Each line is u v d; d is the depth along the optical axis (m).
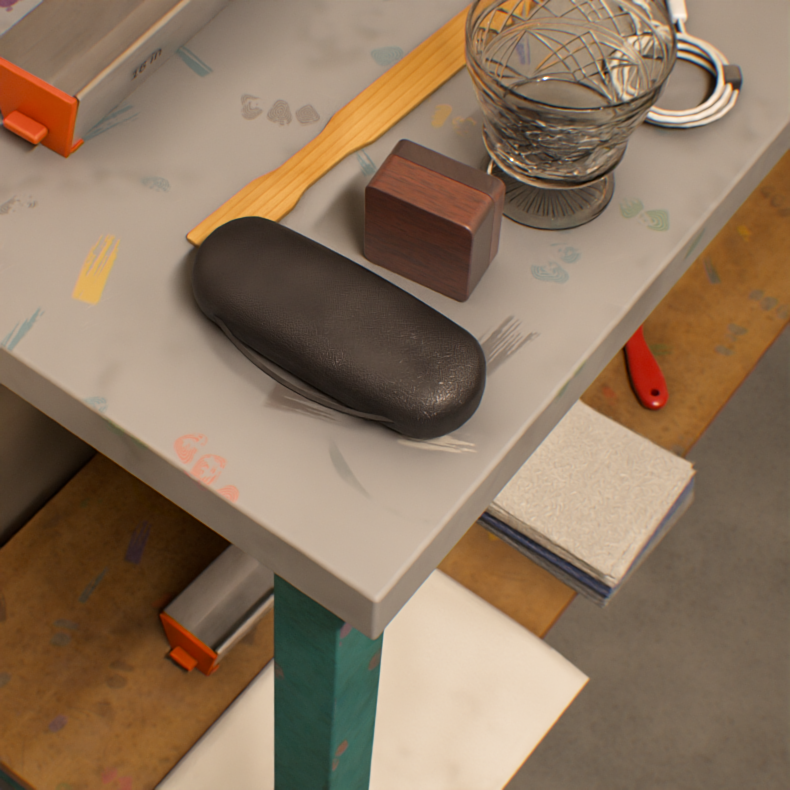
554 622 1.638
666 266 0.956
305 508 0.863
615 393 1.774
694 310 1.836
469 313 0.933
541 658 1.595
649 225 0.969
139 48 0.983
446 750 1.542
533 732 1.559
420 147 0.916
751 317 1.831
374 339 0.872
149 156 0.996
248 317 0.891
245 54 1.043
